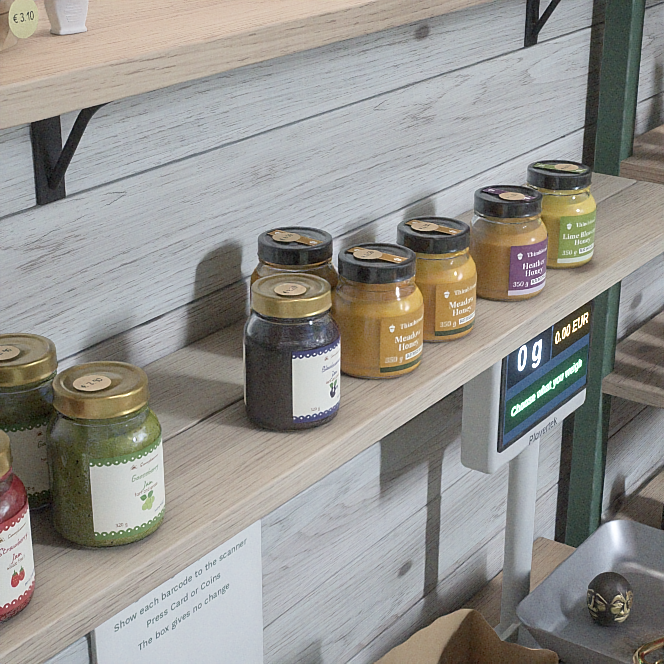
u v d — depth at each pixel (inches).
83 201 39.06
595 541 60.28
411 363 41.86
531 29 58.36
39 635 29.72
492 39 56.14
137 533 32.73
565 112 63.17
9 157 36.45
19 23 29.09
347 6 35.26
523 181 61.25
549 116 61.93
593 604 56.37
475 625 51.56
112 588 31.40
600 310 67.59
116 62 28.91
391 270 40.60
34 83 27.17
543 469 70.28
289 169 46.75
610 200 58.80
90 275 39.96
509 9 56.75
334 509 54.17
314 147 47.65
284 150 46.28
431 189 54.81
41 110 27.48
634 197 59.22
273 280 38.65
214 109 42.85
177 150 41.86
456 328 44.24
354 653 58.15
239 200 44.89
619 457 78.89
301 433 38.44
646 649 54.20
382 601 59.17
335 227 49.82
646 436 81.82
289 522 51.70
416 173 53.60
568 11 61.16
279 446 37.71
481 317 46.45
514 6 57.04
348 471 54.41
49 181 37.60
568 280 49.78
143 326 42.41
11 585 29.61
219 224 44.31
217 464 36.73
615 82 63.47
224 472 36.32
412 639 49.84
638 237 54.27
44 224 38.02
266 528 50.50
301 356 37.48
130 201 40.65
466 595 66.04
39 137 36.94
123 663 44.76
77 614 30.60
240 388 41.16
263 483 35.78
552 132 62.54
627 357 71.16
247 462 36.84
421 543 60.96
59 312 39.26
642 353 71.65
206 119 42.64
